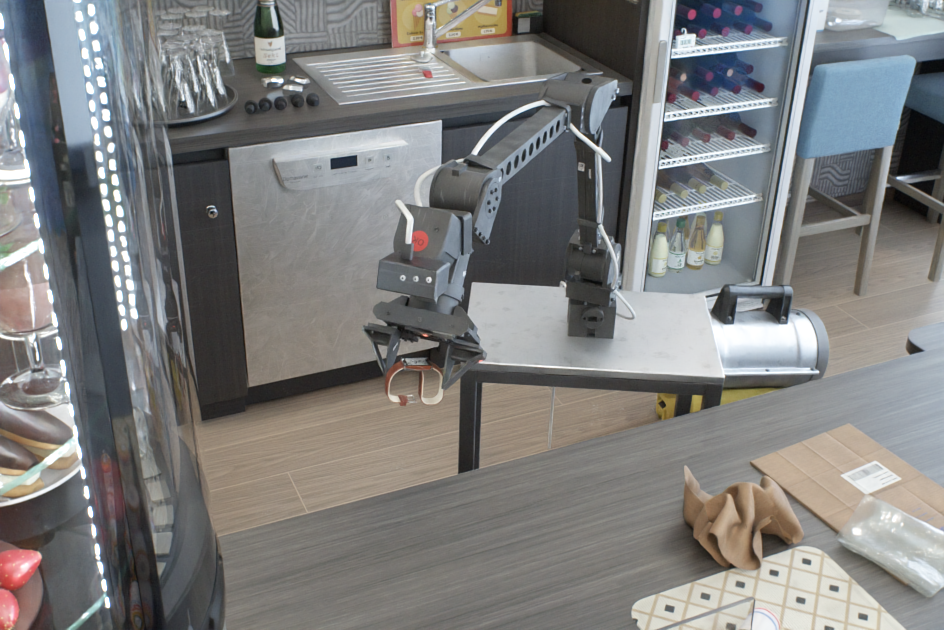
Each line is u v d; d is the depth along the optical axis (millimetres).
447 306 1250
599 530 1500
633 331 2023
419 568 1428
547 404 3333
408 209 1212
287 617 1347
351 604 1369
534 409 3308
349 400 3329
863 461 1641
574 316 1981
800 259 4237
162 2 3141
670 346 1979
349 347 3227
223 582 938
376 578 1410
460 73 3217
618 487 1583
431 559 1443
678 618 1355
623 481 1595
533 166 3204
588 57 3398
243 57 3313
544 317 2061
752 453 1660
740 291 3054
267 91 3043
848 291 4015
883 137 3669
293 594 1382
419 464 3061
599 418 3274
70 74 589
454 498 1554
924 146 4556
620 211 3421
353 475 3012
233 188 2846
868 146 3661
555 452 1653
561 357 1938
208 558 881
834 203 4014
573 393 3388
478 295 2131
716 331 3032
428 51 3402
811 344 3122
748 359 3058
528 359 1930
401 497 1553
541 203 3277
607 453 1653
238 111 2894
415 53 3386
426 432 3194
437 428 3212
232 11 3235
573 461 1634
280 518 2849
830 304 3925
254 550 1451
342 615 1352
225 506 2886
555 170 3243
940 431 1720
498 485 1581
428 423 3233
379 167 2956
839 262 4222
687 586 1405
